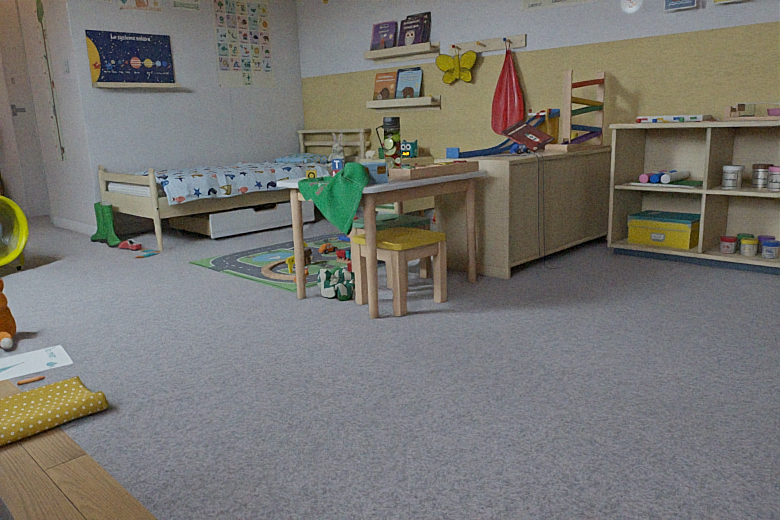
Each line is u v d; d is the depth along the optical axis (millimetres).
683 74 3006
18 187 5242
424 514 1109
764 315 2091
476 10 3764
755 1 2742
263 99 4829
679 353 1794
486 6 3710
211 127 4544
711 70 2917
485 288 2544
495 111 3732
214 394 1637
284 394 1621
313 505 1147
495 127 3757
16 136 5062
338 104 4800
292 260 2886
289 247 3502
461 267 2844
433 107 4126
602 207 3250
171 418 1511
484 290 2516
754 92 2809
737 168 2656
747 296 2306
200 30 4385
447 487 1187
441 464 1266
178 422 1489
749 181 2874
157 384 1714
